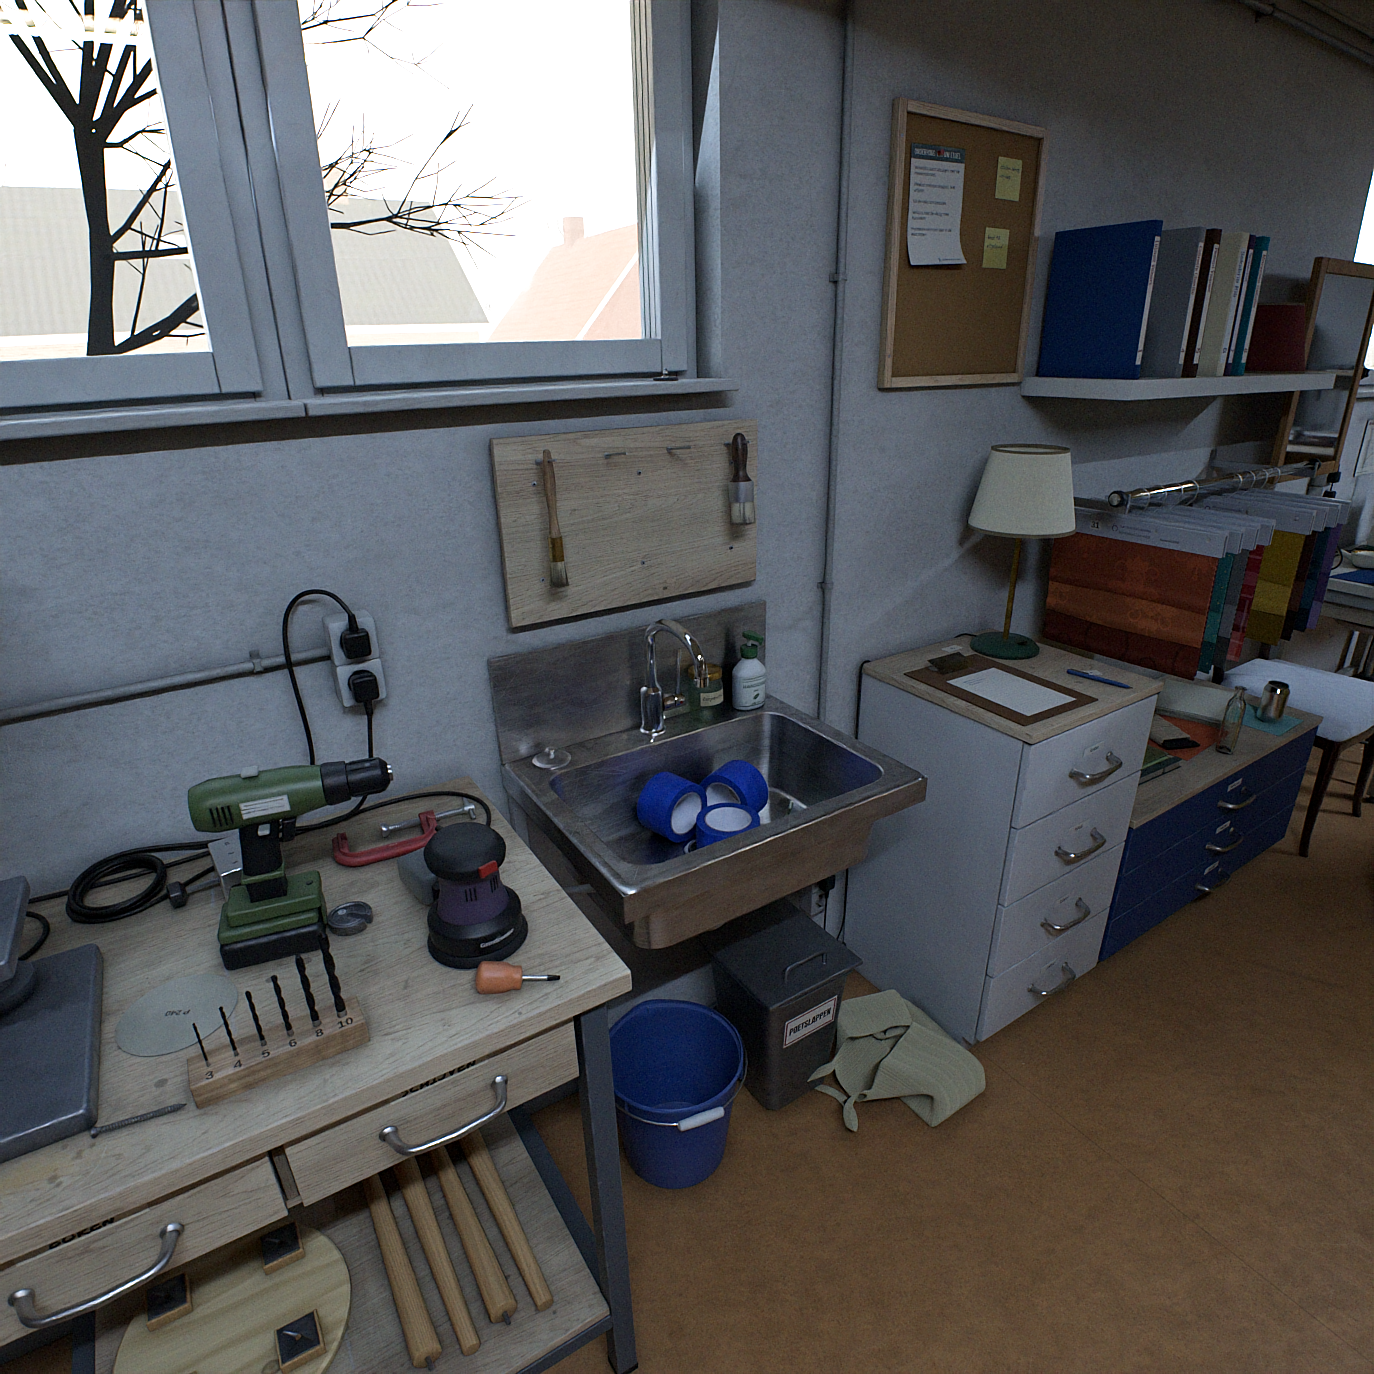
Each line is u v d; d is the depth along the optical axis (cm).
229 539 110.2
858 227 148.2
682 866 113.8
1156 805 191.5
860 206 147.0
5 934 73.1
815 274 146.6
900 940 195.6
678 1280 141.9
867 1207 153.6
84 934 102.0
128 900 105.7
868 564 177.3
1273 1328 130.0
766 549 160.9
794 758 160.0
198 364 106.1
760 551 160.2
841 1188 157.5
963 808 168.7
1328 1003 196.7
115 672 107.8
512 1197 136.4
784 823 123.8
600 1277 120.4
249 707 118.6
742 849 117.7
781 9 127.1
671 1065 174.1
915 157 148.4
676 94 128.0
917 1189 156.7
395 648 127.5
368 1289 122.3
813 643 176.0
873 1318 135.1
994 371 177.7
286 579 115.8
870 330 157.3
